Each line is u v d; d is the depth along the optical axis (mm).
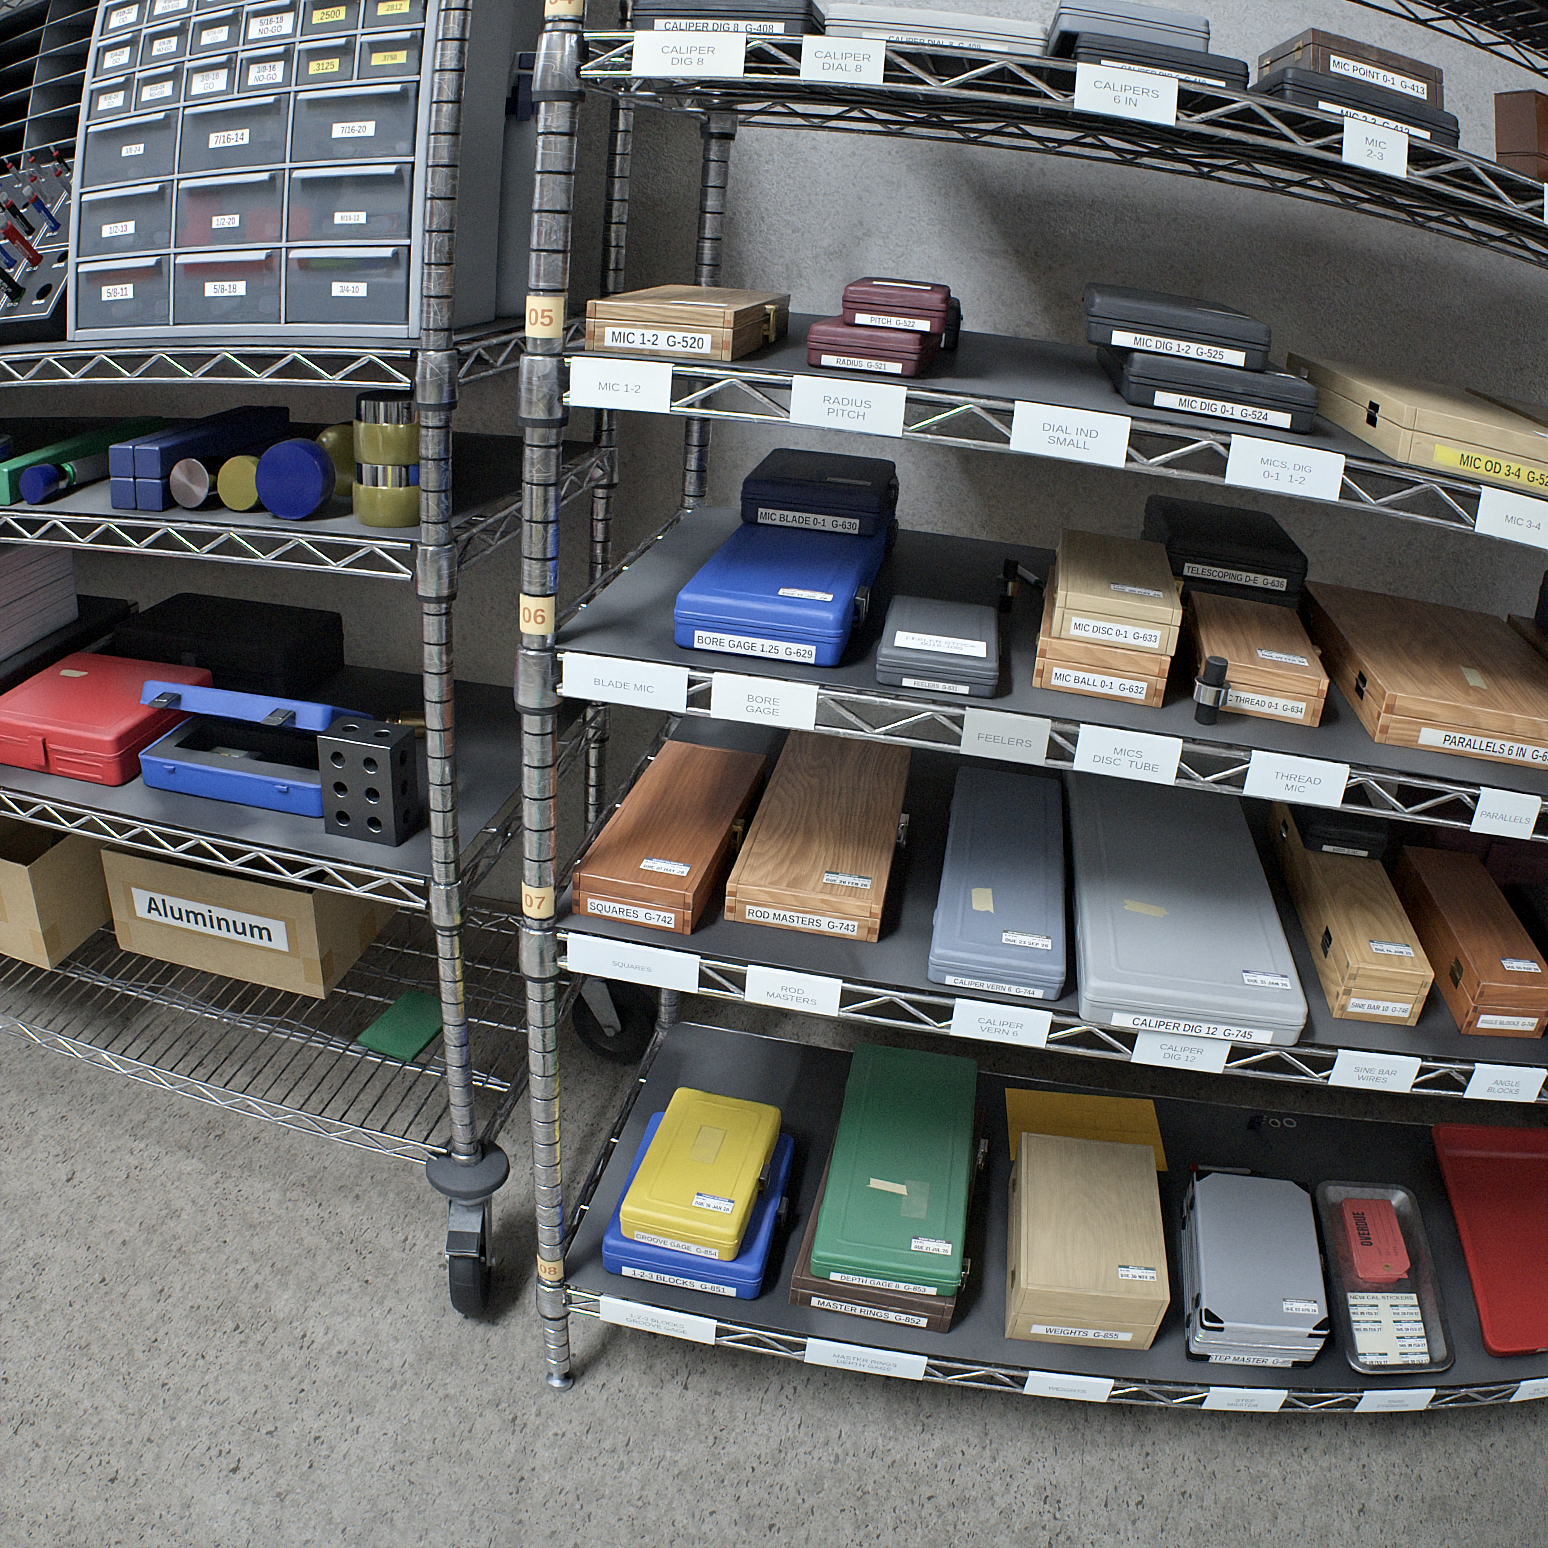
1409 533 1392
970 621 889
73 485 1099
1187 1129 1373
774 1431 1158
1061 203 1328
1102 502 1460
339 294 949
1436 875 1011
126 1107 1484
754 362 777
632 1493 1073
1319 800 783
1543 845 1046
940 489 1493
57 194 1048
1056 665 840
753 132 1359
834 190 1371
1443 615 997
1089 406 729
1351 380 789
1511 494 679
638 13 701
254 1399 1107
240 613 1477
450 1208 1249
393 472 986
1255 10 1177
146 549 1021
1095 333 759
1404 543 1399
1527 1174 1272
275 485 1001
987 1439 1156
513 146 1072
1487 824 764
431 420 925
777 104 1077
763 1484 1095
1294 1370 1035
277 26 858
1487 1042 864
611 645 863
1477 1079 842
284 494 1003
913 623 874
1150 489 1442
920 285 814
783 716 834
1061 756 1599
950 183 1343
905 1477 1110
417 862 1123
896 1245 1097
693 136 1373
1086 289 910
